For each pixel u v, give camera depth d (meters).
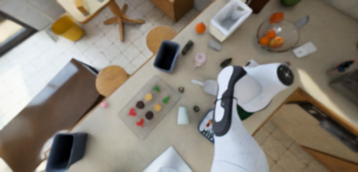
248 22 1.002
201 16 1.041
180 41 1.011
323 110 0.873
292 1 0.925
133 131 0.890
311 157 1.596
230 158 0.277
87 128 0.932
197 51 0.985
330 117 0.900
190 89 0.933
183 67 0.969
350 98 0.835
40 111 1.478
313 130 1.131
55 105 1.480
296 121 1.207
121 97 0.958
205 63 0.963
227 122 0.311
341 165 1.230
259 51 0.951
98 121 0.936
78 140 0.837
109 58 2.034
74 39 2.085
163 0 1.775
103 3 1.337
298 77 0.898
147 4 2.177
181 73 0.961
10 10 1.850
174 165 0.837
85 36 2.141
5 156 1.410
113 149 0.892
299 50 0.892
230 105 0.337
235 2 0.893
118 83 1.284
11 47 2.173
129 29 2.109
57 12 2.186
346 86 0.868
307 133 1.224
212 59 0.965
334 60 0.904
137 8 2.176
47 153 0.919
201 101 0.912
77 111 1.448
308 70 0.902
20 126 1.461
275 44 0.885
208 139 0.796
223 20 0.975
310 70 0.901
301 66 0.910
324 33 0.944
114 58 2.027
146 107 0.912
